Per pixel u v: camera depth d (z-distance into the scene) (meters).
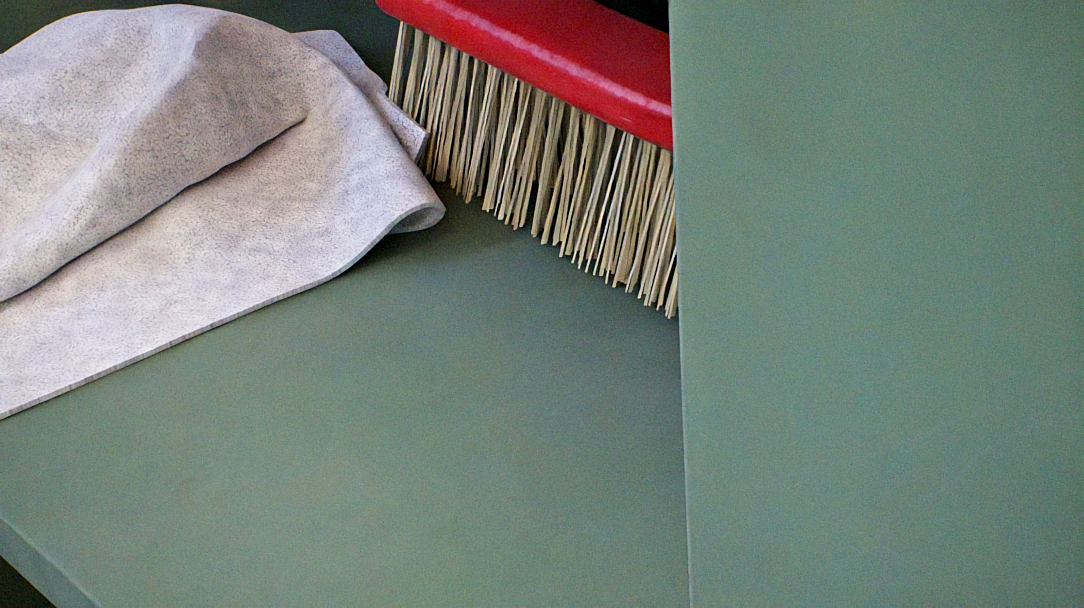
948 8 0.149
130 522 0.476
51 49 0.637
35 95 0.618
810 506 0.190
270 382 0.522
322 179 0.598
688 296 0.190
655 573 0.447
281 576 0.455
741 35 0.168
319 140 0.614
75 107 0.619
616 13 0.561
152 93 0.586
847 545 0.188
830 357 0.178
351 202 0.583
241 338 0.541
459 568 0.453
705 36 0.172
